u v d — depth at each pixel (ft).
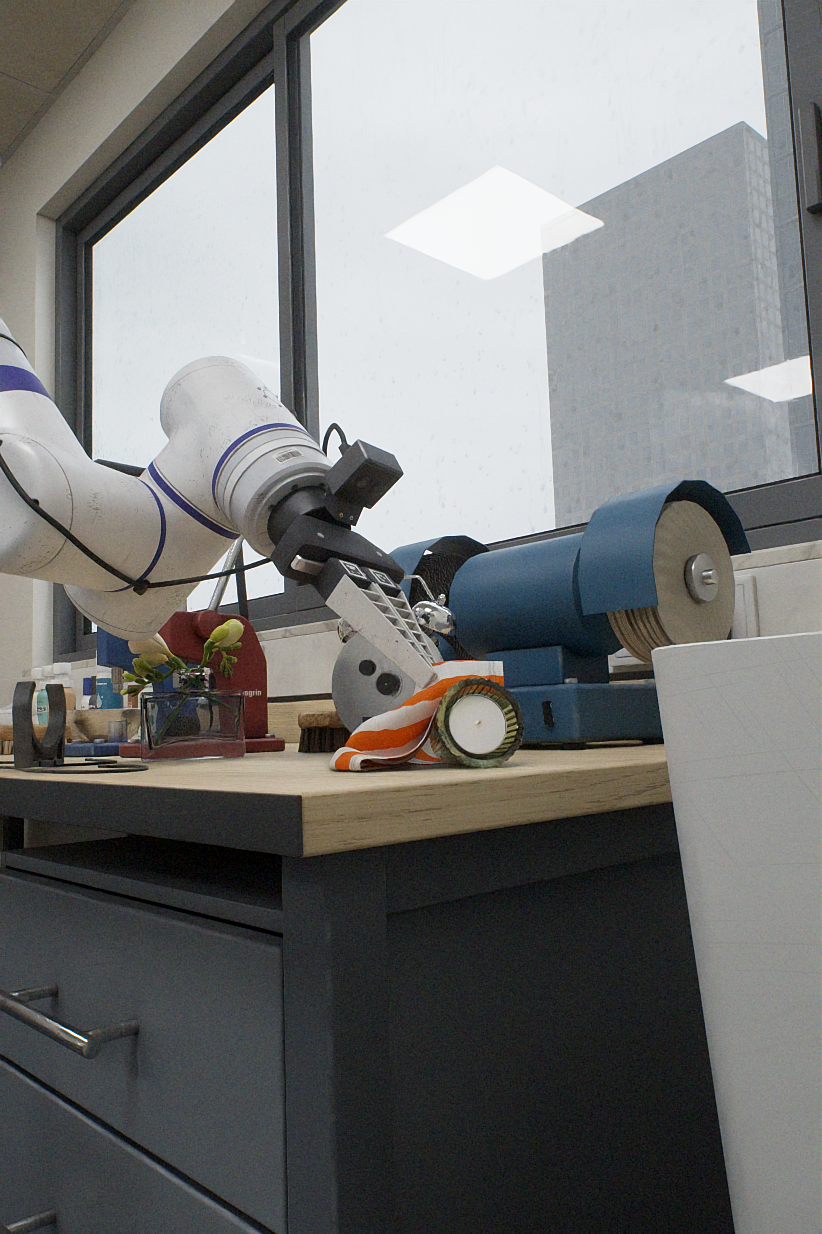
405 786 1.569
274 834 1.453
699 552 2.820
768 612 3.236
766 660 1.234
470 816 1.664
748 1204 1.271
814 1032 1.193
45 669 6.789
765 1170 1.244
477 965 1.915
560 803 1.836
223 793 1.565
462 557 3.557
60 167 8.415
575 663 3.033
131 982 2.004
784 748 1.217
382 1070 1.560
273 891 1.931
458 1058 1.854
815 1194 1.195
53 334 8.799
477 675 2.063
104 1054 2.081
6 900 2.547
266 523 2.450
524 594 3.012
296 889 1.579
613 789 1.956
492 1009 1.931
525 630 3.050
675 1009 2.369
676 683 1.337
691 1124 2.366
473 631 3.207
